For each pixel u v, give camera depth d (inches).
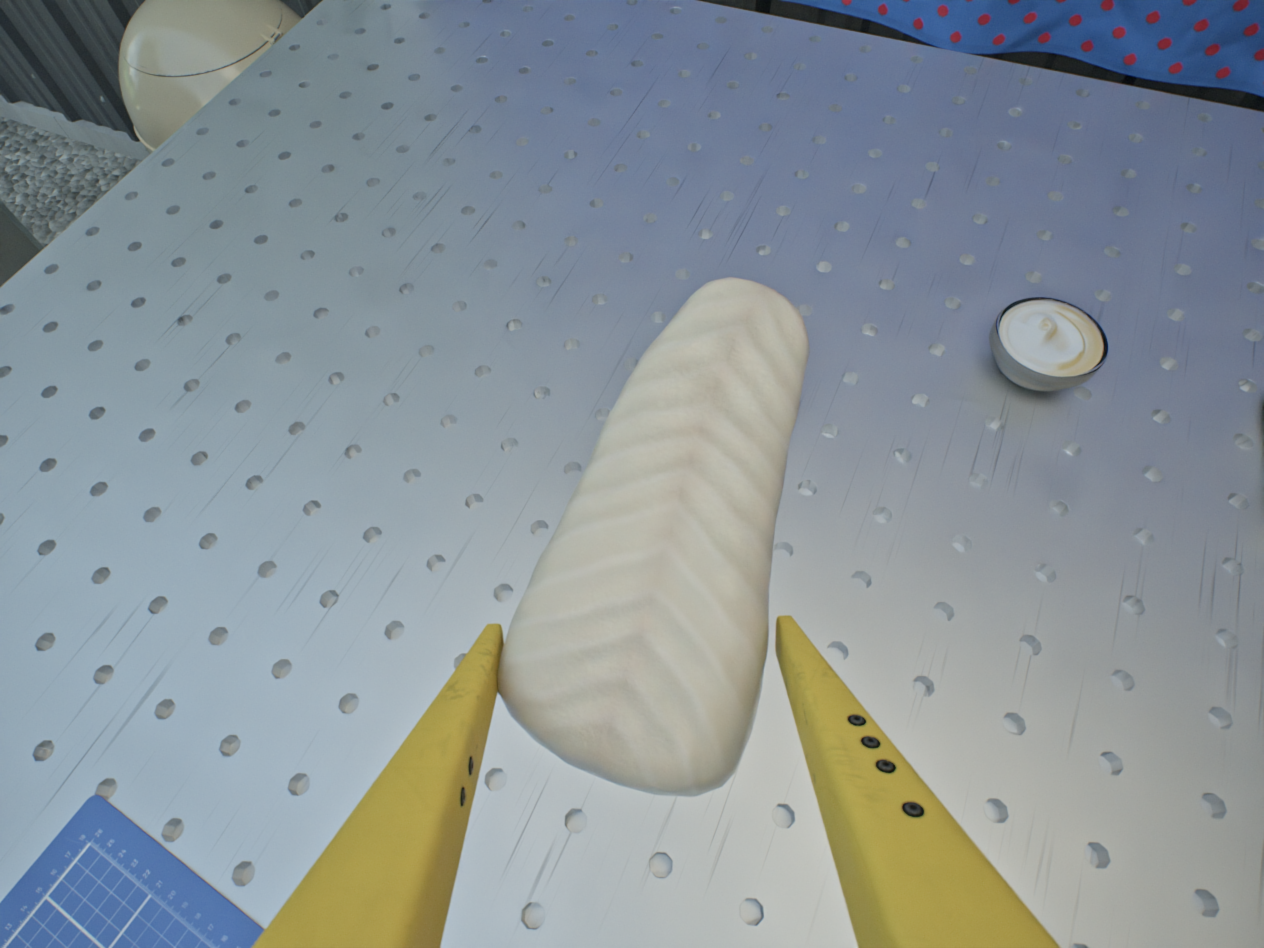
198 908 16.18
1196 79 27.86
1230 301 22.92
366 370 23.42
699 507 7.19
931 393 21.84
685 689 6.67
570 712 6.63
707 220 25.88
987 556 19.27
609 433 7.65
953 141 27.21
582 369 22.98
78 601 20.03
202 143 29.55
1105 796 16.38
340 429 22.35
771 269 24.59
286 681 18.65
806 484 20.85
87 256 26.69
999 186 25.93
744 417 7.53
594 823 16.67
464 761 5.75
